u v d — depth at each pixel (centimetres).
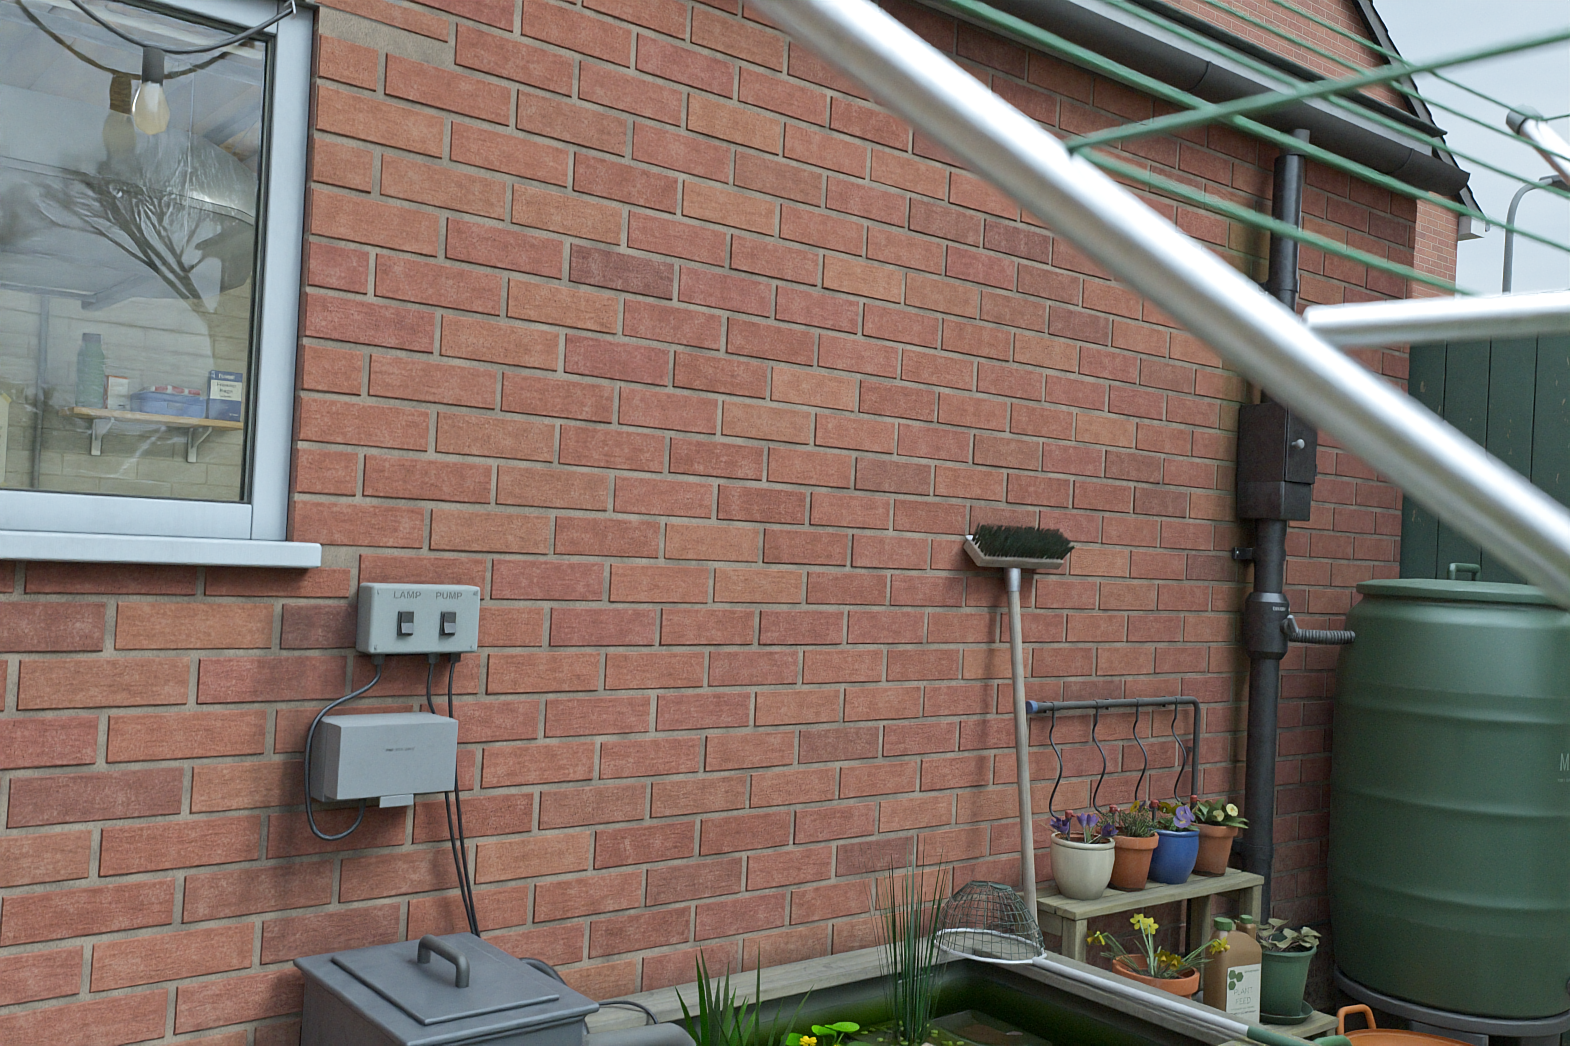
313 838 199.5
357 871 203.6
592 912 228.7
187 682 188.3
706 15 239.9
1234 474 341.9
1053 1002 261.5
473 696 214.9
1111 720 313.4
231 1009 192.9
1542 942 317.8
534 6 219.2
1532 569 40.5
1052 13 278.2
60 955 179.6
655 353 234.5
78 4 175.8
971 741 284.9
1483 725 318.6
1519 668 318.6
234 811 192.8
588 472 226.9
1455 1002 320.9
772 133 249.4
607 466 229.0
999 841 290.9
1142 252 41.4
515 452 218.4
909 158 271.2
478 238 213.8
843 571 262.5
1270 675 336.4
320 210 198.4
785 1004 245.7
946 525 279.3
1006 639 291.0
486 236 214.6
